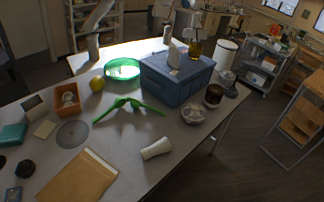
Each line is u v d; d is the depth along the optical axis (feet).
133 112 2.195
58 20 5.253
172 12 3.138
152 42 5.214
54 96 1.632
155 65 2.360
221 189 4.367
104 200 1.199
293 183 5.122
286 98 10.090
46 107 1.556
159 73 2.248
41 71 5.288
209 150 5.371
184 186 4.130
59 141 1.403
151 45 5.000
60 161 1.259
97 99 2.132
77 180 1.196
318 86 4.312
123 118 2.052
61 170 1.189
